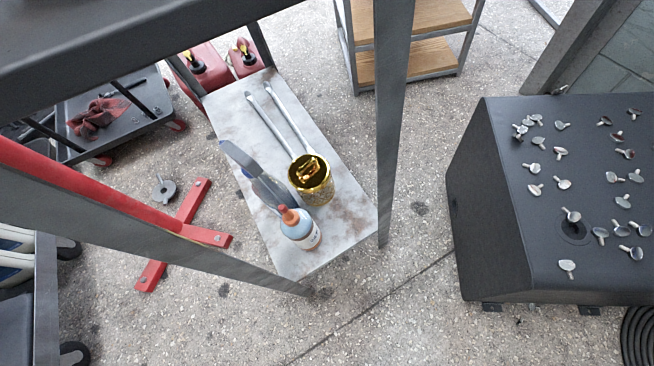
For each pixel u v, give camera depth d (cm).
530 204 45.1
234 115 87.2
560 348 66.9
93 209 17.7
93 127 102.2
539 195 45.1
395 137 32.8
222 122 86.2
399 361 68.3
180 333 75.7
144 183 101.5
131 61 11.7
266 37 139.7
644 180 45.4
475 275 63.2
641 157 47.5
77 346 72.3
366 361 68.9
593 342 66.9
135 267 86.0
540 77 96.9
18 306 66.5
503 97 56.9
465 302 73.5
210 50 103.1
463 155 71.5
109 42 10.9
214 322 76.3
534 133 51.7
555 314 70.4
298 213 52.3
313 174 61.3
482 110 58.2
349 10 82.1
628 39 78.4
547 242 41.9
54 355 63.6
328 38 135.0
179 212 90.9
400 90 26.0
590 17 75.5
